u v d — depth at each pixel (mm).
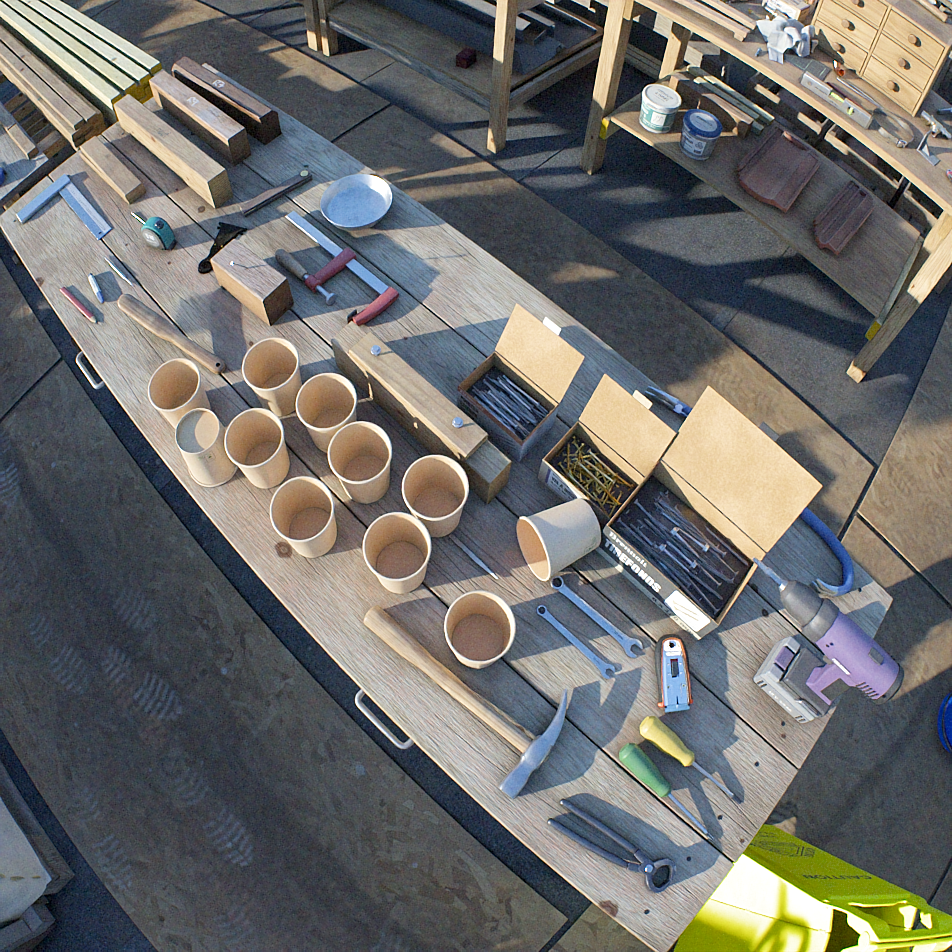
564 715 961
